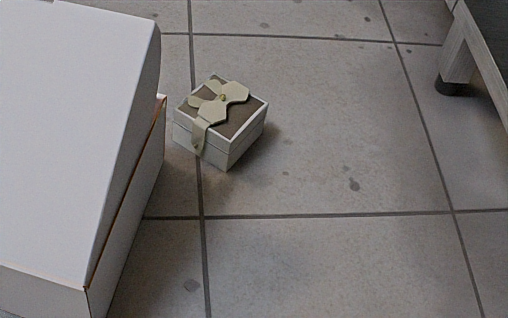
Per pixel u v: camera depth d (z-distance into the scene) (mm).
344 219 734
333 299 668
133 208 636
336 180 768
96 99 534
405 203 760
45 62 538
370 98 863
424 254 718
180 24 905
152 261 667
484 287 699
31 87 535
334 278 684
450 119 861
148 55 548
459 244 733
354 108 847
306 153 788
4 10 543
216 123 720
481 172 808
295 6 966
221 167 750
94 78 536
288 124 813
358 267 696
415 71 912
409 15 996
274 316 647
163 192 723
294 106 834
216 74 774
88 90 535
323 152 792
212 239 694
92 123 532
